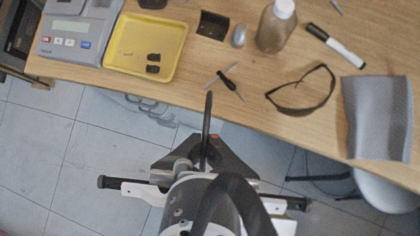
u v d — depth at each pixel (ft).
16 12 4.038
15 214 5.865
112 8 1.624
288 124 1.347
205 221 0.321
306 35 1.244
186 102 1.608
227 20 1.363
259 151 3.745
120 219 4.800
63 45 1.801
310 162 3.397
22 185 5.731
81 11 1.802
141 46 1.695
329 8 1.151
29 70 2.118
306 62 1.264
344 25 1.124
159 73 1.656
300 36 1.261
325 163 3.289
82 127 5.041
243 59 1.433
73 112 5.109
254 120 1.435
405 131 0.963
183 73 1.602
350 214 3.120
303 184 3.460
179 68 1.611
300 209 0.563
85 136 5.022
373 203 1.667
